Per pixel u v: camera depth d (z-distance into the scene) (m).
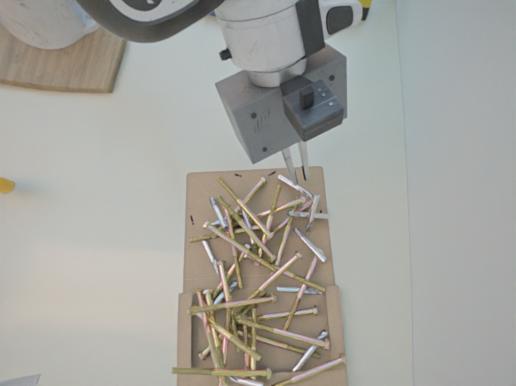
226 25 0.247
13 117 0.554
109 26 0.205
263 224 0.457
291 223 0.471
